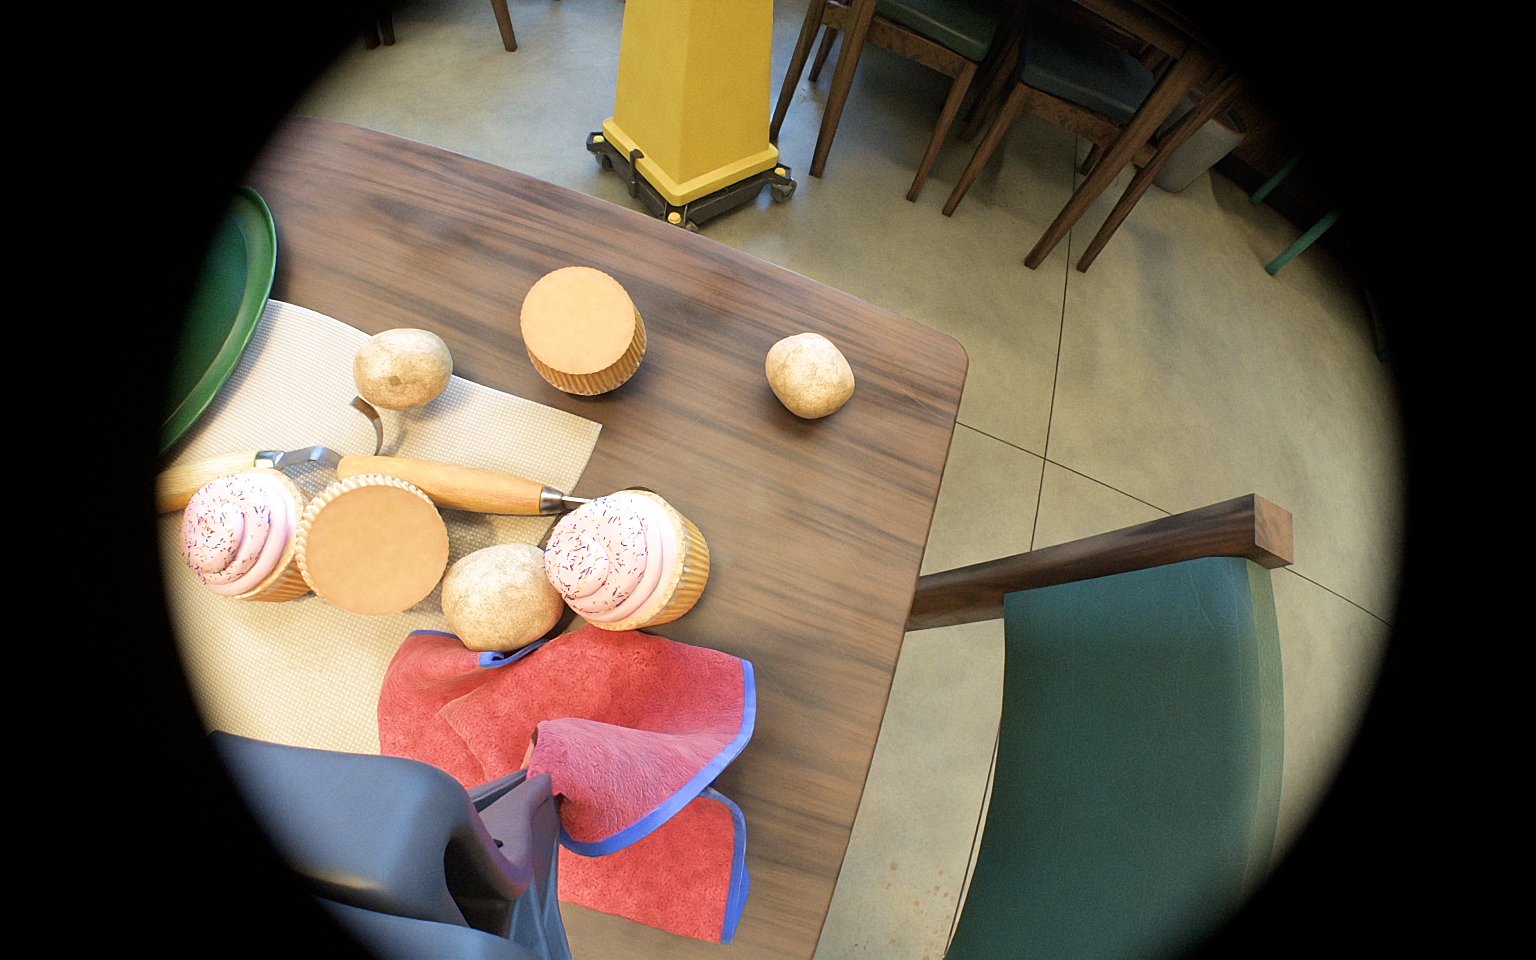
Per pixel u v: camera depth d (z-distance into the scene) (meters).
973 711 1.025
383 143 0.337
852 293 1.331
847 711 0.265
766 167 1.263
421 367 0.246
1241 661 0.206
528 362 0.299
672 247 0.345
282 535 0.204
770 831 0.240
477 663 0.209
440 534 0.218
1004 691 0.333
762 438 0.309
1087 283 1.518
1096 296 1.506
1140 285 1.569
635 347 0.270
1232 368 1.529
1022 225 1.552
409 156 0.336
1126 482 1.288
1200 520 0.244
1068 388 1.356
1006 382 1.323
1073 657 0.290
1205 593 0.226
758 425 0.311
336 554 0.192
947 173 1.572
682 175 1.139
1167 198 1.793
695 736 0.213
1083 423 1.326
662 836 0.227
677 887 0.219
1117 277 1.558
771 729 0.256
